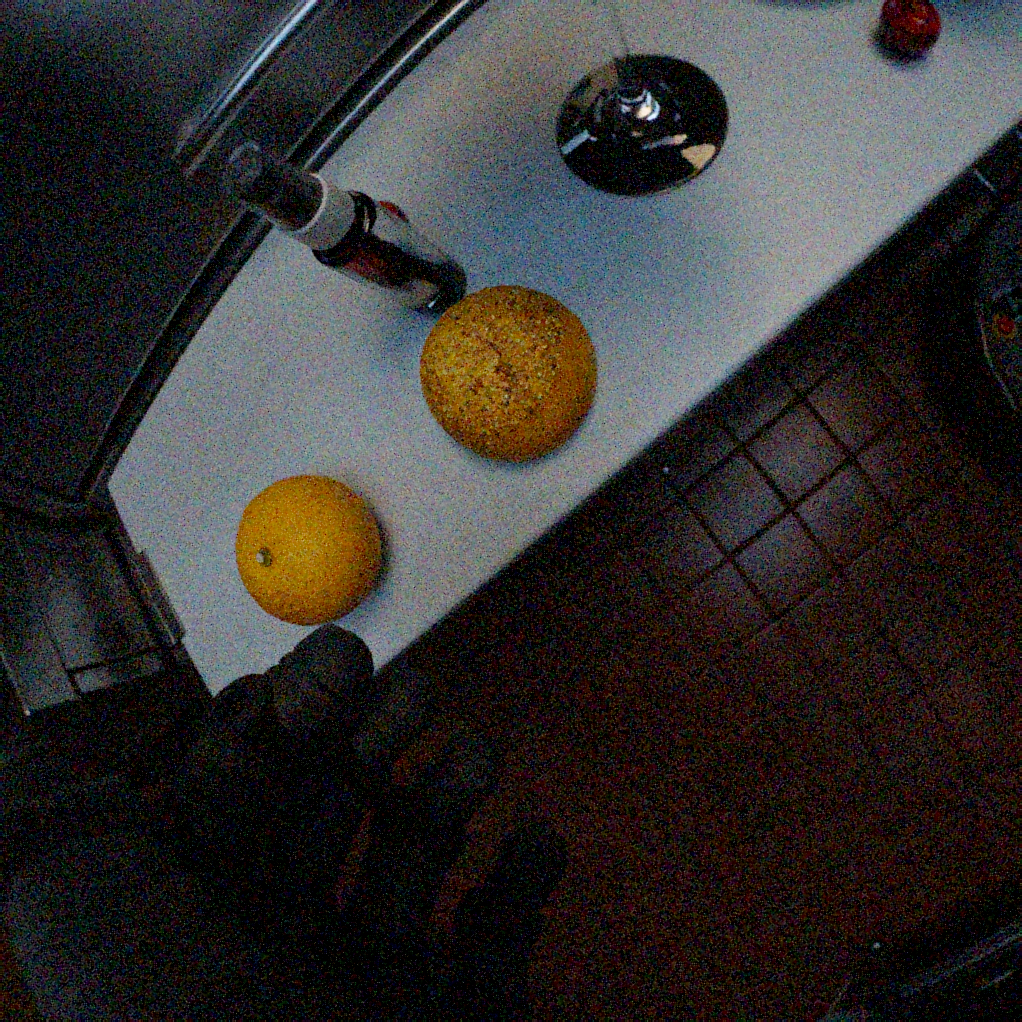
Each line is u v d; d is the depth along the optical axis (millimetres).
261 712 75
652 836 1181
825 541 1016
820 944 1033
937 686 935
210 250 281
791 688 1053
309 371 278
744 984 1105
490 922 87
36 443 312
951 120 157
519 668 1278
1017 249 633
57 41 160
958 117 155
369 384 264
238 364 298
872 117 170
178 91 208
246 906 62
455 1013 77
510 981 81
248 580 226
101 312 275
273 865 74
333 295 270
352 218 166
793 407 1022
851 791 1009
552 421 207
